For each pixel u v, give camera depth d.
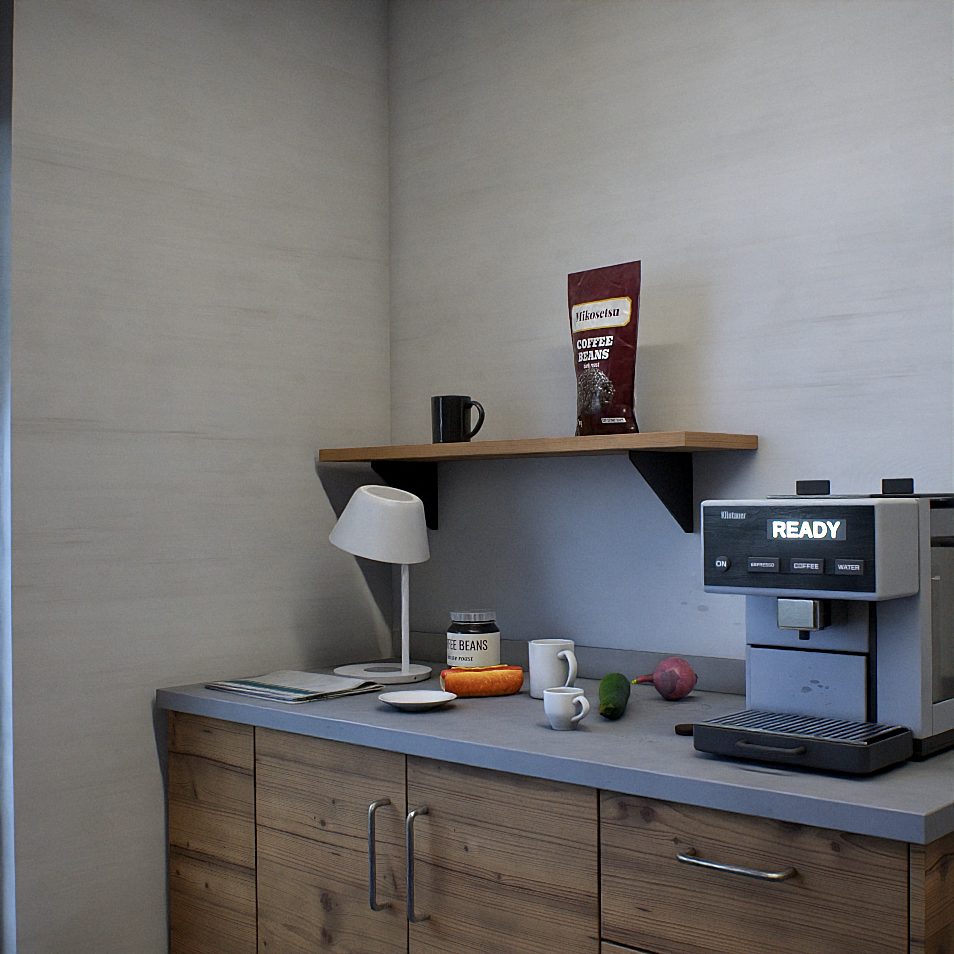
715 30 2.277
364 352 2.785
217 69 2.511
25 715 2.184
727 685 2.230
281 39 2.631
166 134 2.421
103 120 2.320
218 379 2.499
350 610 2.739
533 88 2.566
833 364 2.119
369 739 1.960
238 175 2.544
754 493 2.218
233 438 2.523
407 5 2.815
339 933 2.042
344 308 2.745
